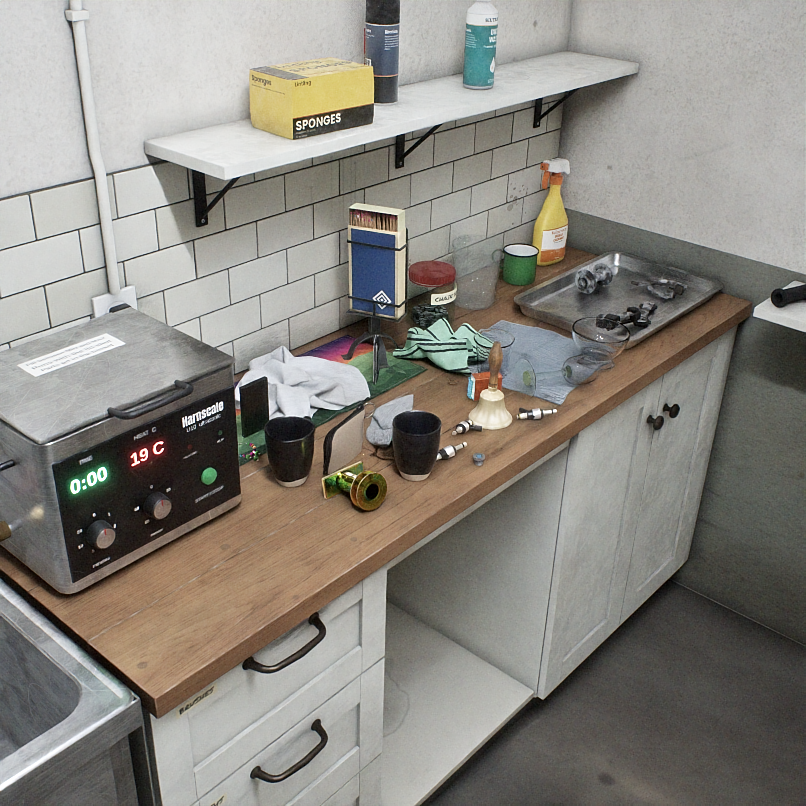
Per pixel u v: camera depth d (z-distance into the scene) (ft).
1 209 4.920
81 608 4.557
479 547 7.484
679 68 7.625
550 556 7.015
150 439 4.577
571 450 6.544
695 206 7.942
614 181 8.349
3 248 5.001
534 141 8.251
